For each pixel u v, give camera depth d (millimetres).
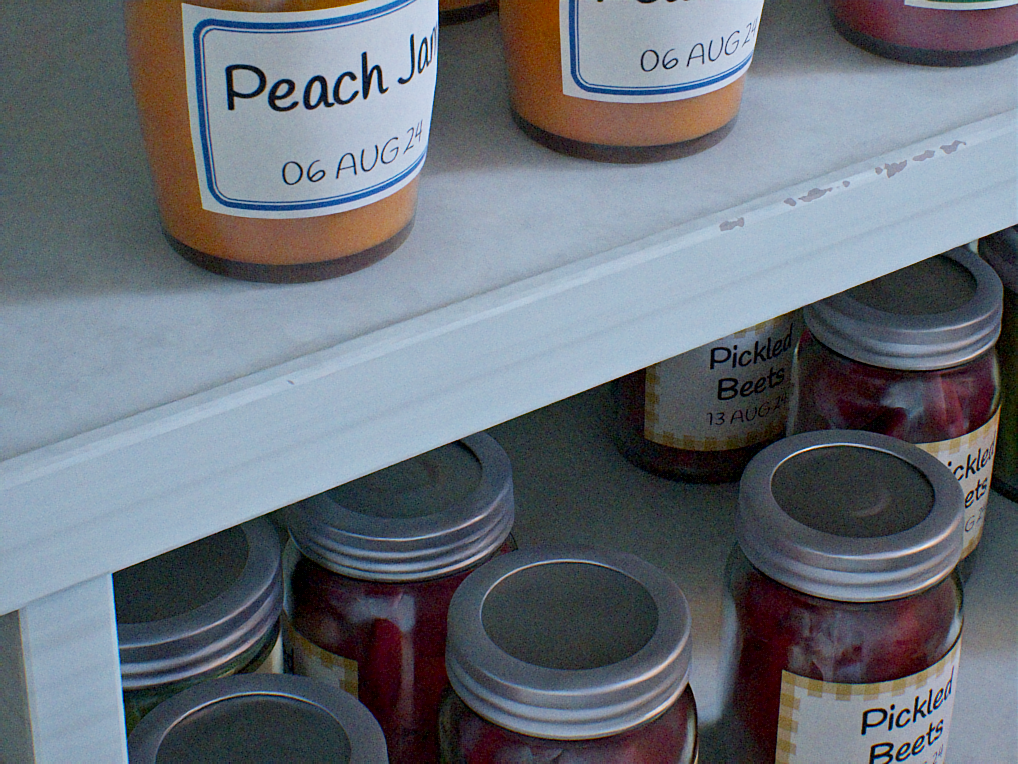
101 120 625
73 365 520
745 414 992
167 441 482
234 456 494
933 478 790
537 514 987
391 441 520
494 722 703
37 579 475
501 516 776
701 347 972
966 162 606
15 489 463
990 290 901
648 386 990
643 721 704
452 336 519
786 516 769
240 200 537
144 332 533
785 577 766
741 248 566
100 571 484
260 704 684
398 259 565
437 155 613
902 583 761
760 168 612
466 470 791
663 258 551
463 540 763
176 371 519
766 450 802
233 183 535
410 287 554
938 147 600
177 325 536
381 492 778
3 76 647
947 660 787
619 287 546
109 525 481
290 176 533
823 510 776
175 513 491
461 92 647
